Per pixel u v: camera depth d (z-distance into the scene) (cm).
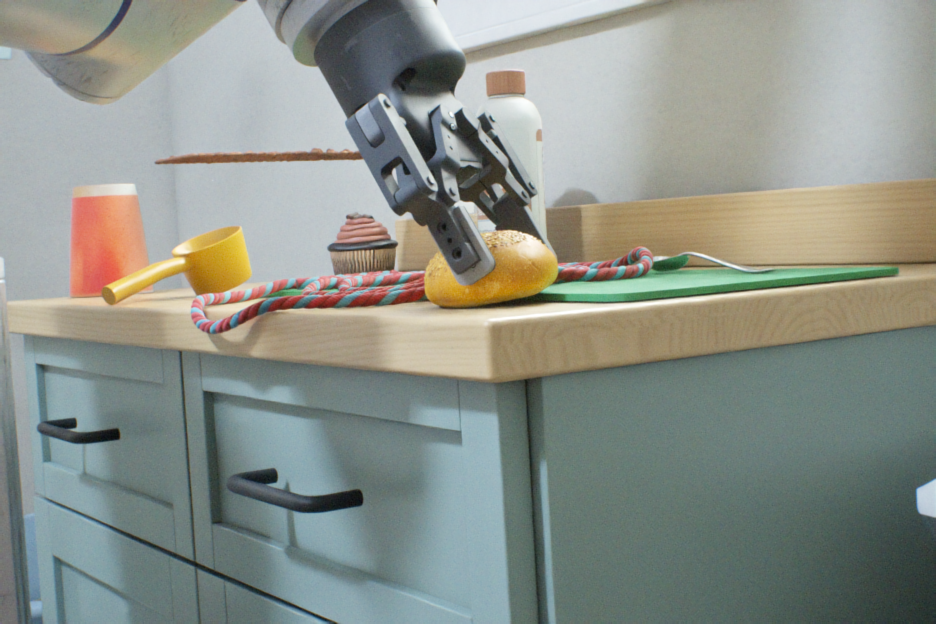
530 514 67.2
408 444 74.8
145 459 109.1
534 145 106.2
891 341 80.1
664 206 119.1
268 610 90.0
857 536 78.7
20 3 68.0
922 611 82.0
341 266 126.3
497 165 78.0
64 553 126.8
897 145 102.0
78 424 122.7
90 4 72.8
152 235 217.2
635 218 122.4
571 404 67.1
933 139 99.3
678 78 121.0
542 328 65.0
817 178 108.7
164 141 218.0
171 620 107.2
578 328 66.2
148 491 109.2
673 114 121.9
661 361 70.3
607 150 129.8
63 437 111.8
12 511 97.1
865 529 79.1
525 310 68.8
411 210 70.6
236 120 198.0
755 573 74.2
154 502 106.2
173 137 218.2
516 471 66.7
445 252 71.2
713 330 71.1
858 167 105.2
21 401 206.2
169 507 103.8
